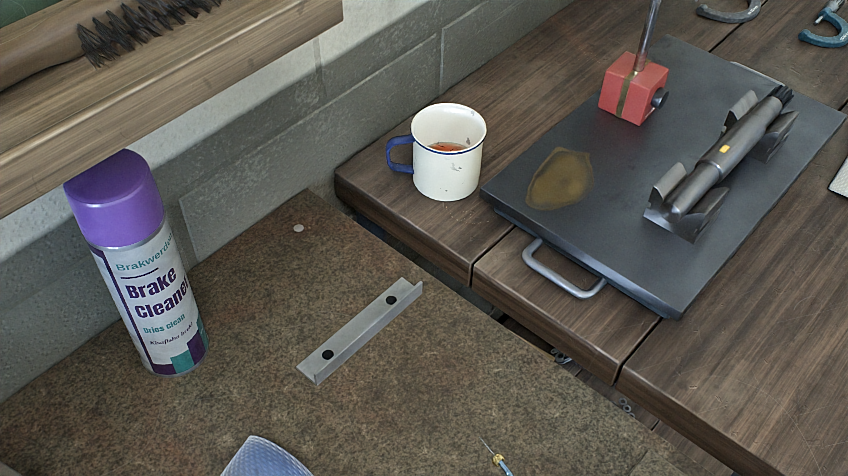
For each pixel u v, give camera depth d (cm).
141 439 71.0
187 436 71.2
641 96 90.4
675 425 76.6
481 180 93.4
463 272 87.1
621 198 85.5
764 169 88.8
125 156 60.6
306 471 66.0
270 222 88.5
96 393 74.0
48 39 46.4
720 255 80.4
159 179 74.1
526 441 71.4
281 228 88.0
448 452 70.6
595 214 83.9
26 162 41.7
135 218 59.7
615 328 79.7
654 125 93.6
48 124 44.9
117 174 59.3
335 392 74.4
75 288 73.1
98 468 69.1
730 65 101.6
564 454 70.6
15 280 67.5
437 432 71.8
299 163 89.3
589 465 69.9
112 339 78.0
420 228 88.3
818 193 92.8
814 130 93.4
